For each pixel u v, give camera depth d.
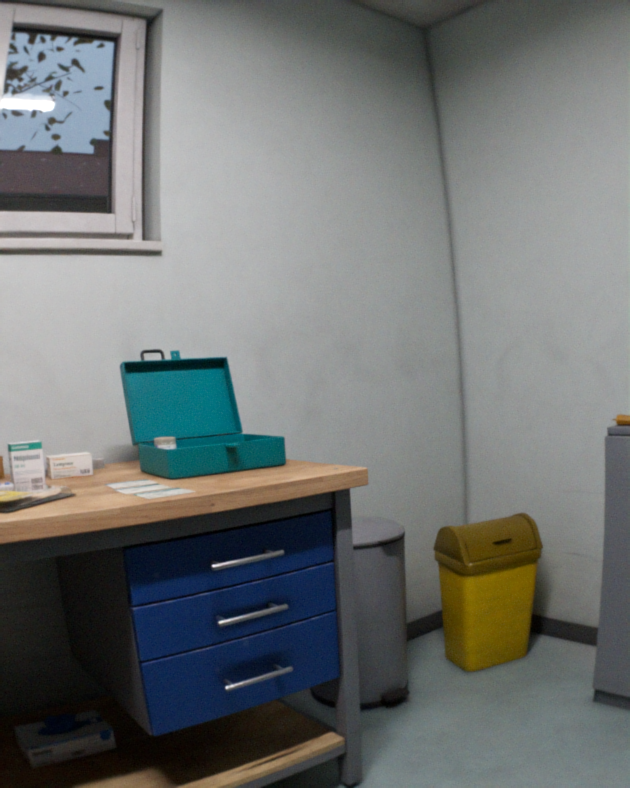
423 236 2.683
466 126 2.646
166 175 2.010
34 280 1.765
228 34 2.138
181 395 1.819
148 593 1.252
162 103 1.995
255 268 2.206
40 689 1.724
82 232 1.907
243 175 2.179
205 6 2.078
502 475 2.650
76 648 1.643
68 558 1.579
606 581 1.801
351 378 2.441
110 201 1.991
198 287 2.081
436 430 2.703
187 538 1.309
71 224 1.880
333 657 1.521
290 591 1.451
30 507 1.180
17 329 1.736
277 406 2.251
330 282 2.391
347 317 2.435
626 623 1.737
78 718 1.520
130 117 1.984
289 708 1.730
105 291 1.896
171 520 1.286
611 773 1.408
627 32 1.950
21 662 1.697
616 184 2.116
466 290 2.743
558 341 2.396
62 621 1.786
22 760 1.365
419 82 2.713
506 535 2.275
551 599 2.458
